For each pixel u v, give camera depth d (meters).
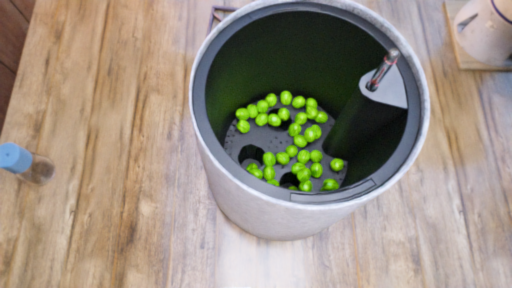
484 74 0.878
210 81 0.496
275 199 0.408
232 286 0.699
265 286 0.700
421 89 0.467
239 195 0.458
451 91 0.859
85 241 0.723
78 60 0.870
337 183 0.630
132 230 0.732
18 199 0.750
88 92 0.840
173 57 0.878
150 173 0.775
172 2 0.936
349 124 0.553
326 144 0.669
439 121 0.831
